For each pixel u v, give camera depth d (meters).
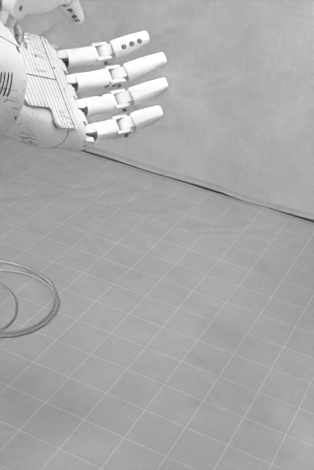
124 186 1.150
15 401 0.727
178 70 1.112
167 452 0.690
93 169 1.191
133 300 0.893
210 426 0.724
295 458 0.699
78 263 0.950
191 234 1.043
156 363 0.797
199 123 1.135
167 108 1.145
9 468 0.656
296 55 1.022
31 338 0.812
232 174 1.141
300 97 1.044
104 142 1.228
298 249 1.036
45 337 0.816
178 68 1.110
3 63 0.414
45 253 0.963
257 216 1.109
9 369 0.766
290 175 1.099
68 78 0.555
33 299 0.874
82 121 0.539
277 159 1.096
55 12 1.163
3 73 0.415
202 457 0.689
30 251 0.963
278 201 1.125
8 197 1.083
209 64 1.089
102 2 1.125
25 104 0.475
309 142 1.067
